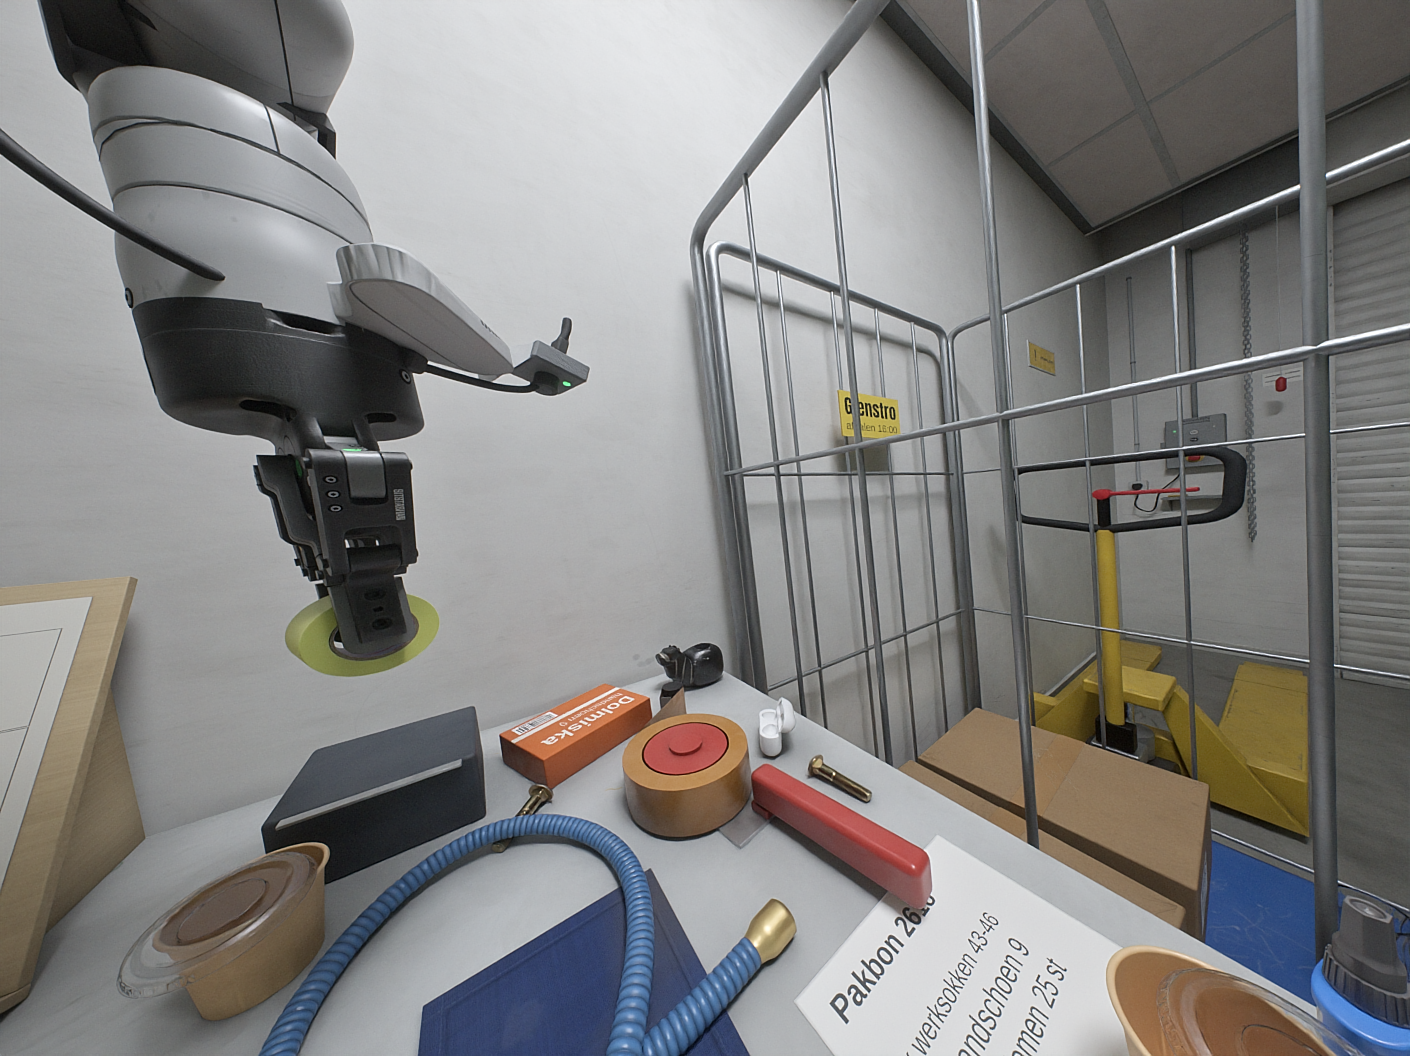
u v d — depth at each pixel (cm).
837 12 87.3
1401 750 115.9
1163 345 190.6
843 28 35.6
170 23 13.7
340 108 41.8
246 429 15.8
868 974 20.0
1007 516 30.5
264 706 38.3
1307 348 19.0
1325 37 107.5
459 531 47.2
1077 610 173.7
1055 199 161.3
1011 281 138.1
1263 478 171.9
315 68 15.7
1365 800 99.3
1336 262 150.5
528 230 51.8
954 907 23.0
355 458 12.8
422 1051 18.1
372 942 23.3
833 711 83.9
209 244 12.9
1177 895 55.9
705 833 29.5
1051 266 160.5
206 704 36.2
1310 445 19.3
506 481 50.1
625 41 59.6
